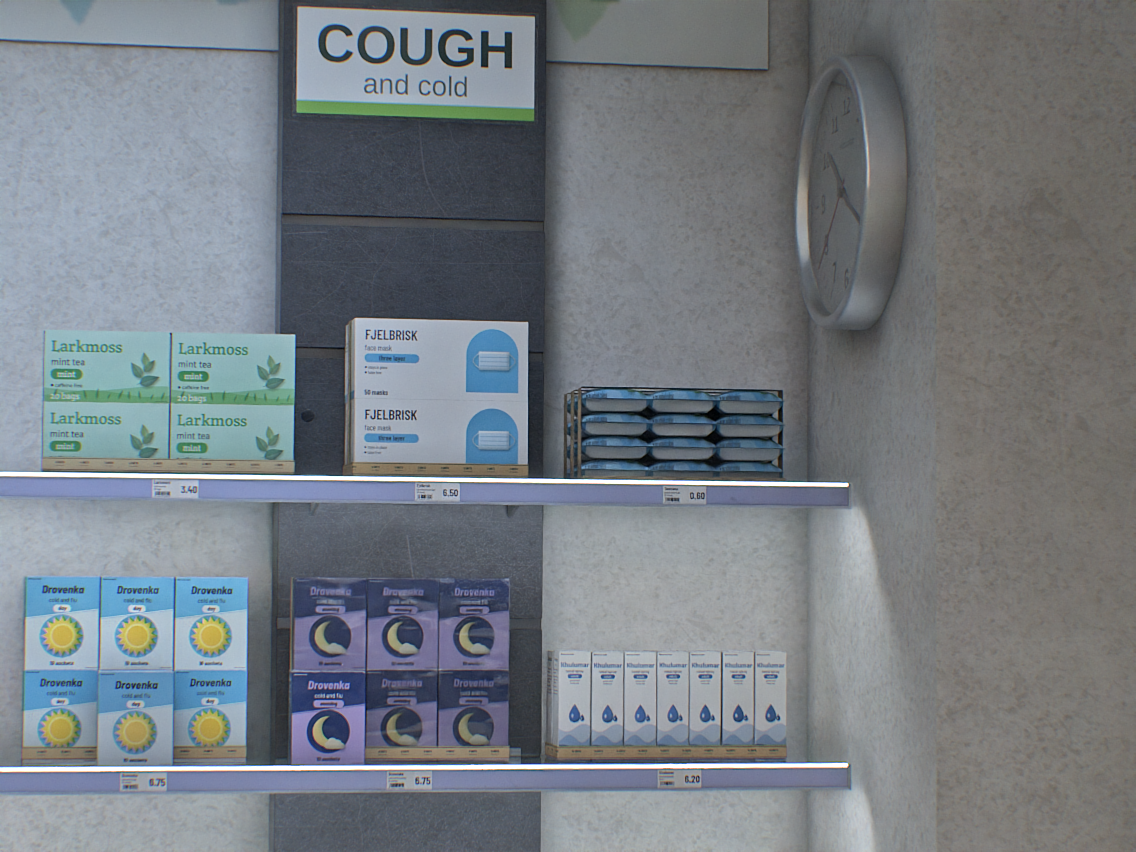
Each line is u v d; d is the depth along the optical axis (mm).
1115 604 2846
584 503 3010
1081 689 2835
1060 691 2831
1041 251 2853
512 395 3036
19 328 3161
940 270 2833
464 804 3140
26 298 3164
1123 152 2874
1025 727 2823
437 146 3175
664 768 3010
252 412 2977
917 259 2895
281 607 3116
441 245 3170
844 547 3149
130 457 2954
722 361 3302
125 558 3168
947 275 2834
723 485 3038
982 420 2832
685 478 3067
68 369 2949
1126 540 2852
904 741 2912
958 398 2829
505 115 3184
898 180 2935
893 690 2954
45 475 2911
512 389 3036
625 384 3280
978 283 2839
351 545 3134
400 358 3014
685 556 3282
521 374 3039
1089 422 2852
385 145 3165
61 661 2982
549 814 3237
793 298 3322
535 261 3188
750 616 3292
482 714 3060
